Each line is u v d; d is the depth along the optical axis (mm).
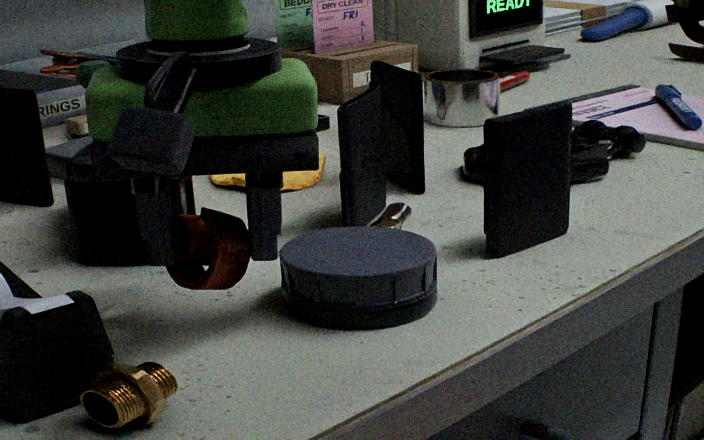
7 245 693
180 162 418
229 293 609
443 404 511
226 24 478
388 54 1047
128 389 457
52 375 471
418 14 1117
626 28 1369
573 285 604
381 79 766
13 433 464
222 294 608
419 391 496
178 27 475
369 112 681
